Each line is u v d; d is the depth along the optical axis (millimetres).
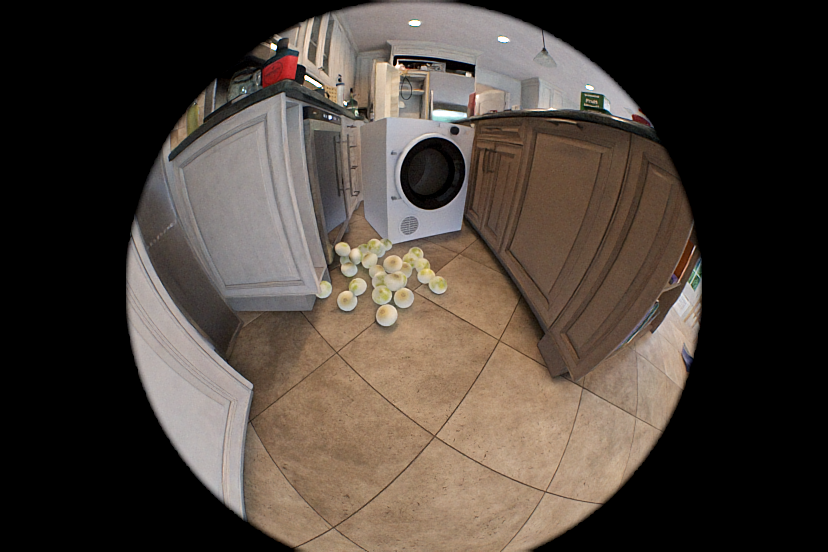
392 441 468
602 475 224
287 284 726
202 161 301
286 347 680
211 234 498
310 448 413
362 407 545
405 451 445
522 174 729
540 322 806
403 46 1250
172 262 321
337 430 476
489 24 530
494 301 924
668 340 580
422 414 539
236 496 133
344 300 807
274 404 497
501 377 631
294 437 428
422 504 312
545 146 526
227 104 217
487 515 261
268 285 715
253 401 481
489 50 1154
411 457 431
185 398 165
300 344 700
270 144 371
